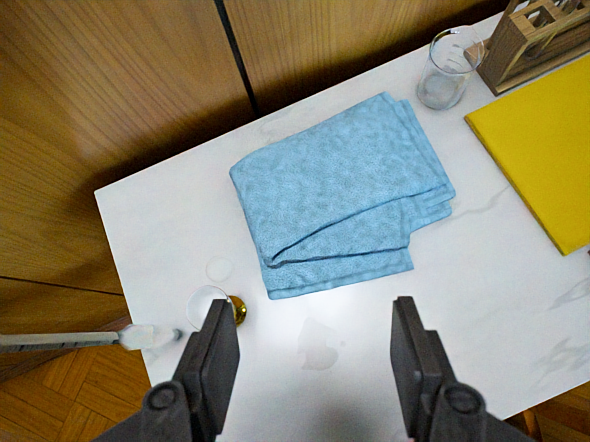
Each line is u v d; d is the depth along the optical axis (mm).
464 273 401
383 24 443
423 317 394
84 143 420
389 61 474
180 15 326
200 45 363
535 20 449
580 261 392
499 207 414
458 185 425
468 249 406
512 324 384
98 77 349
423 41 506
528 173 412
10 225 504
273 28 381
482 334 384
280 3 357
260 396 390
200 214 447
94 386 1214
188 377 116
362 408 378
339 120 433
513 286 393
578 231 393
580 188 404
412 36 486
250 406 389
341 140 417
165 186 460
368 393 381
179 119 448
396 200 403
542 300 387
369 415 376
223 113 472
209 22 344
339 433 374
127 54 339
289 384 390
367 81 469
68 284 772
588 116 424
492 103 436
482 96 449
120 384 1208
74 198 507
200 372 118
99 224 599
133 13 307
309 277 405
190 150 469
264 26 374
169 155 506
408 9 437
